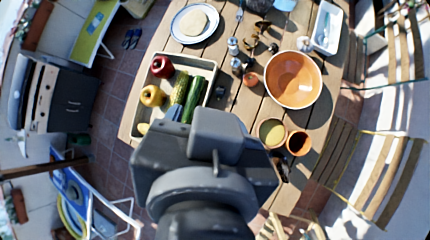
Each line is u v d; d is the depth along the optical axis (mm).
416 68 292
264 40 493
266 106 487
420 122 400
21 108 681
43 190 1369
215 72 488
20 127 720
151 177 78
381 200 351
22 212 898
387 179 368
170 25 551
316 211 1058
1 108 716
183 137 105
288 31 474
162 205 72
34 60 712
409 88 507
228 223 59
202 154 85
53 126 1029
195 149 83
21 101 674
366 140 853
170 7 579
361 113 1000
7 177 537
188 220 57
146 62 588
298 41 410
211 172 72
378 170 430
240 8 504
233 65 430
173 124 117
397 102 606
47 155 1421
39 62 738
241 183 74
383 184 378
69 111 1176
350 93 1033
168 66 475
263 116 488
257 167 95
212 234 55
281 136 424
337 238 705
